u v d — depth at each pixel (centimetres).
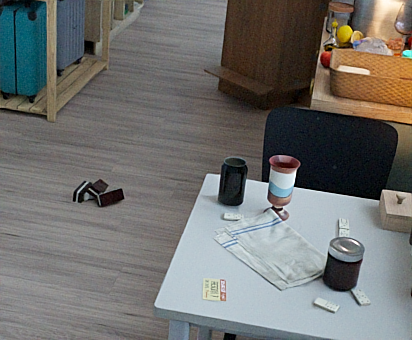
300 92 464.9
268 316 144.8
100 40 512.9
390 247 173.2
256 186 195.1
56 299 263.3
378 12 294.0
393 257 169.3
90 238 301.9
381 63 251.8
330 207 188.4
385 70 252.3
